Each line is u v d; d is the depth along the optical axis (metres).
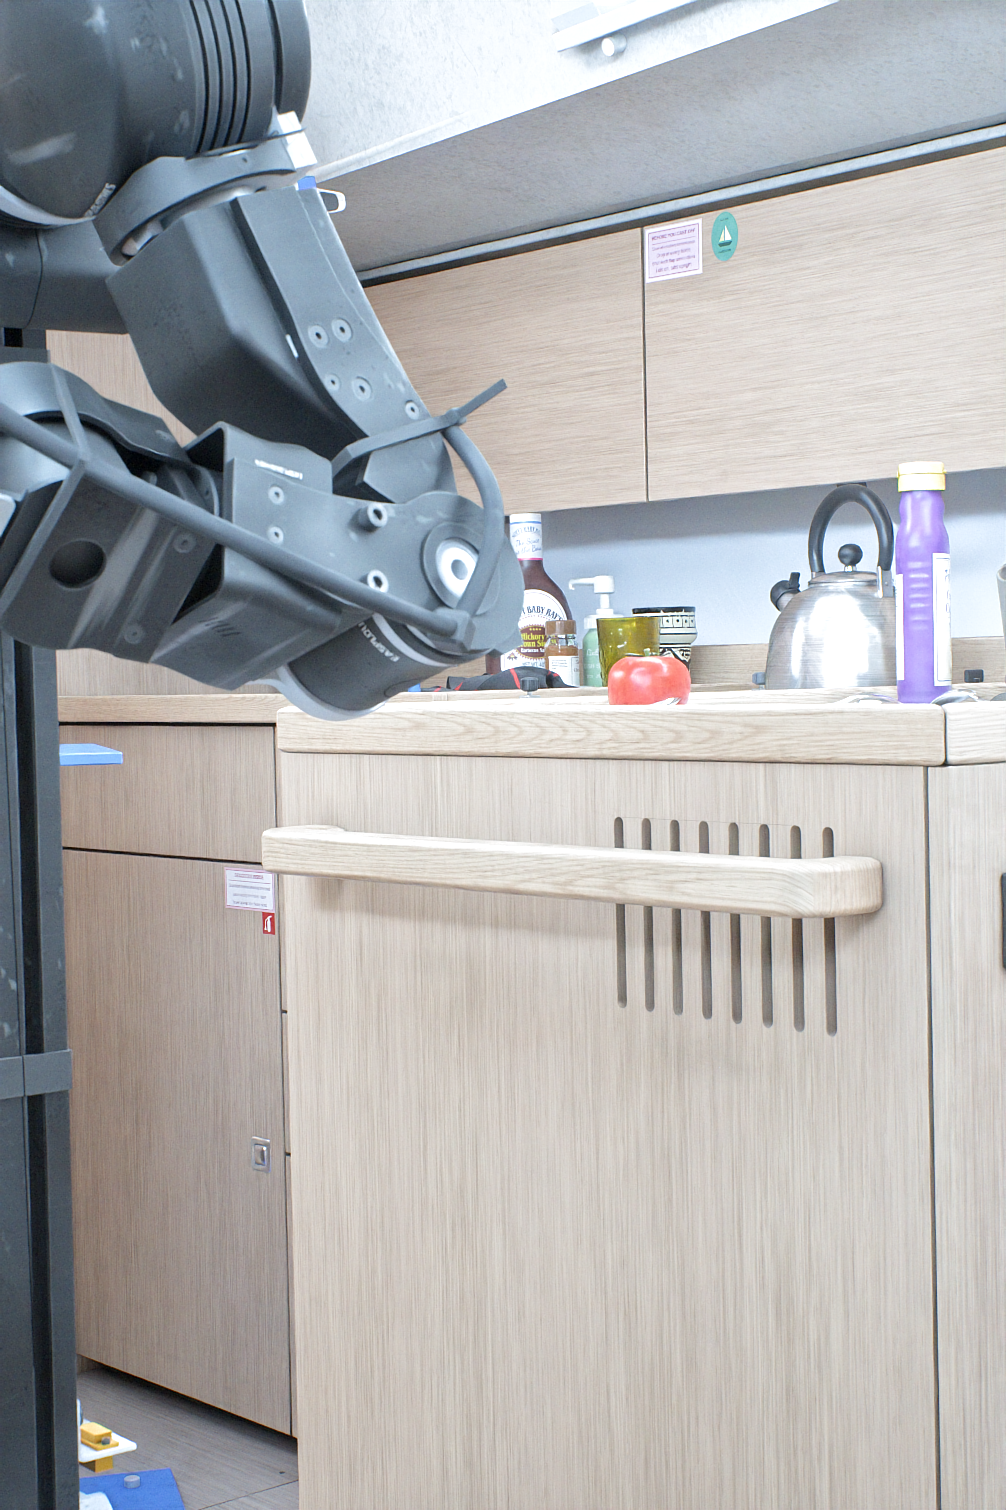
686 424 2.931
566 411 3.093
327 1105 1.753
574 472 3.087
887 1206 1.354
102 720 3.116
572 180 2.966
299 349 0.824
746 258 2.845
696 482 2.923
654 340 2.967
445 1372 1.661
